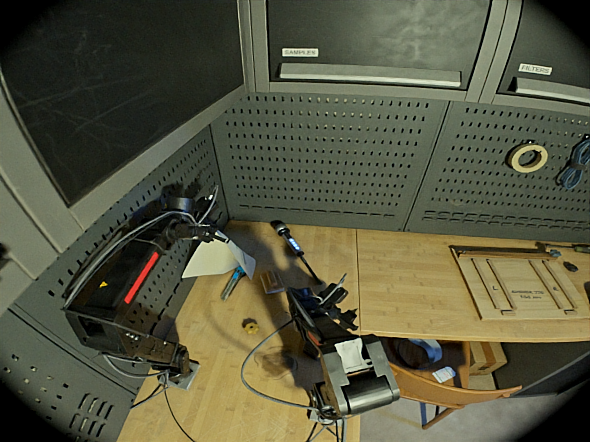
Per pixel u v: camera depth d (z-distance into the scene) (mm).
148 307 736
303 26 602
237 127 997
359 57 636
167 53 351
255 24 607
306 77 656
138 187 655
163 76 352
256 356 796
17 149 184
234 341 835
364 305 943
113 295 451
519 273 1026
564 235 1164
